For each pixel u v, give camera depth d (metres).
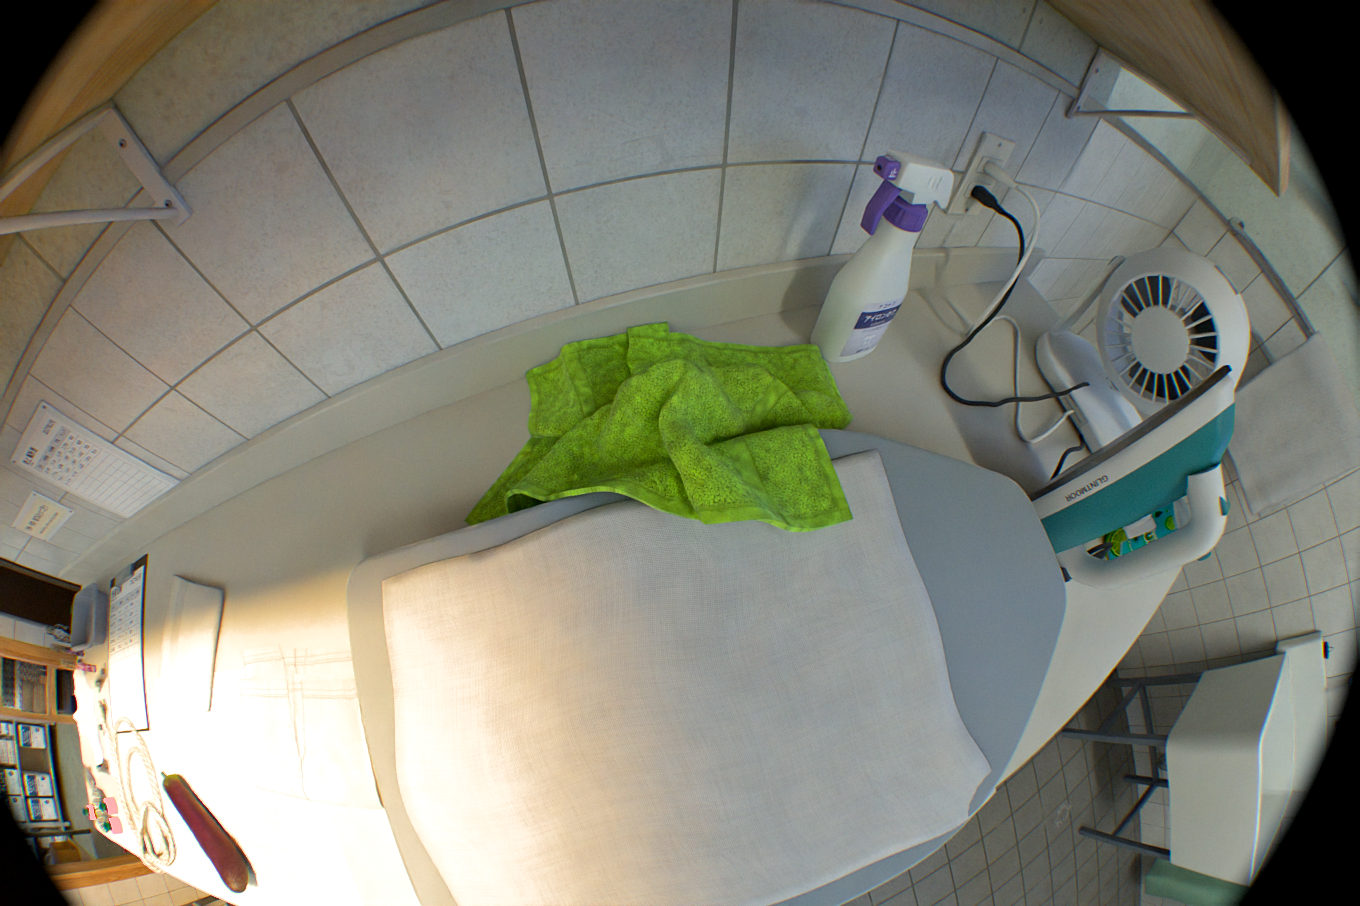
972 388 0.402
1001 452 0.365
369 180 0.193
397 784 0.196
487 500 0.362
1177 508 0.209
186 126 0.083
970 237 0.410
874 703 0.213
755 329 0.441
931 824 0.170
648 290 0.376
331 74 0.119
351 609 0.250
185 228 0.134
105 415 0.181
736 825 0.187
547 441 0.385
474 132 0.197
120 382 0.174
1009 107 0.218
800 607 0.244
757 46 0.183
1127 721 0.747
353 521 0.361
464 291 0.315
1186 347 0.183
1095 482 0.223
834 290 0.345
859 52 0.186
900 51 0.182
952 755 0.189
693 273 0.384
